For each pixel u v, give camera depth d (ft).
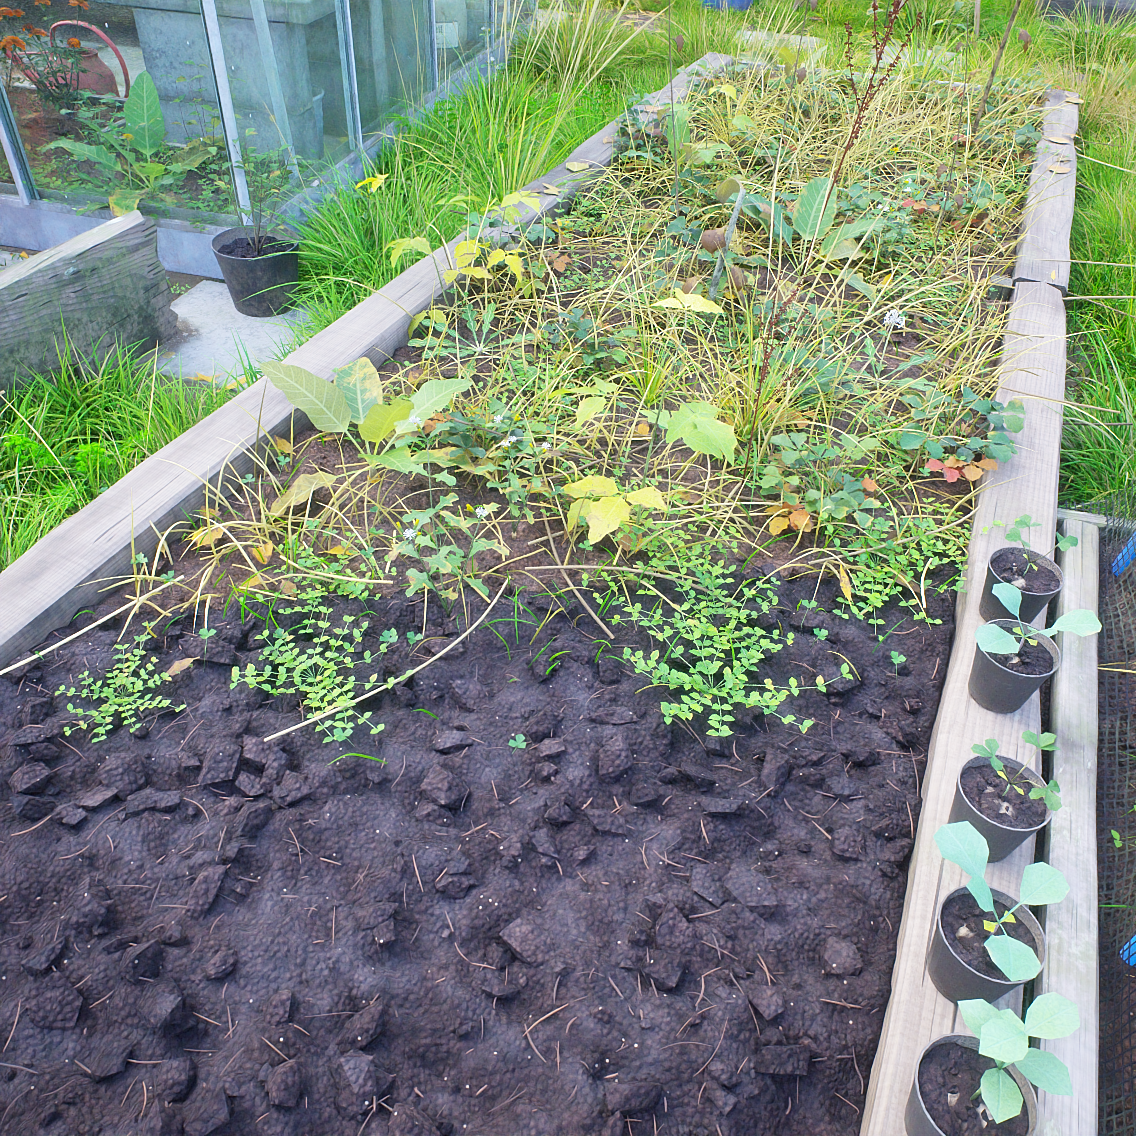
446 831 3.277
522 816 3.336
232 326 6.913
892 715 3.760
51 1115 2.531
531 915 3.071
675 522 4.652
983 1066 2.412
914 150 8.408
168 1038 2.732
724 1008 2.794
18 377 5.623
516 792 3.423
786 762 3.513
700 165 7.882
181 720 3.598
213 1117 2.490
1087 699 3.784
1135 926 3.190
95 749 3.469
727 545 4.355
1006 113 9.442
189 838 3.230
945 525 4.544
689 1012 2.789
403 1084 2.641
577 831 3.282
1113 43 13.766
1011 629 3.615
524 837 3.266
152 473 4.484
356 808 3.292
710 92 7.105
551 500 4.610
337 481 4.787
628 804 3.407
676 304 3.957
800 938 3.049
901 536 4.493
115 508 4.279
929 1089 2.345
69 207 7.411
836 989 2.886
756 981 2.892
